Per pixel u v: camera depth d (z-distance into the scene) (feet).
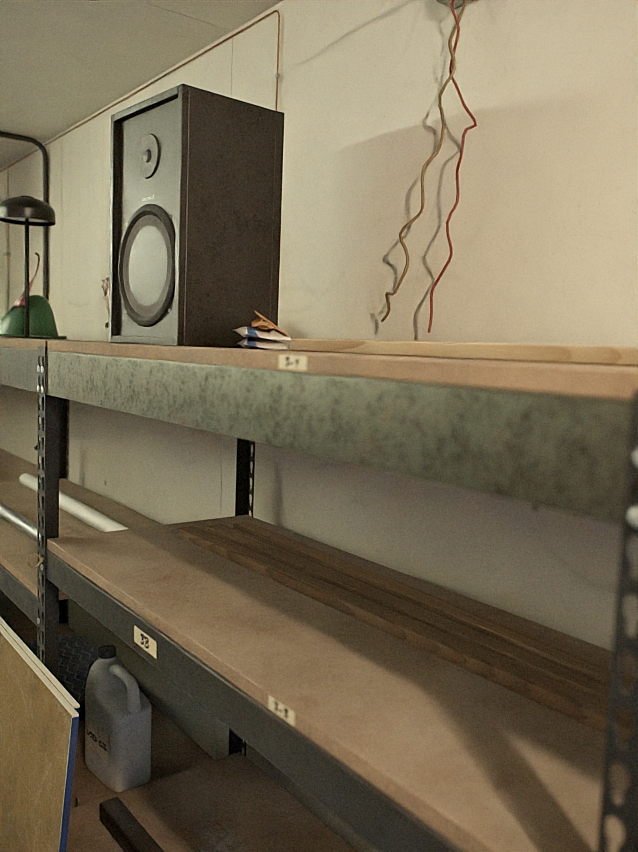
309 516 5.403
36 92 7.726
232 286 4.323
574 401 1.717
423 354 3.088
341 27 4.956
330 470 5.193
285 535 5.126
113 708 5.721
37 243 10.076
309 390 2.516
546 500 1.786
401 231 4.285
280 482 5.682
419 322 4.471
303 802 5.571
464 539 4.243
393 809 2.248
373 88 4.728
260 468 5.896
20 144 9.857
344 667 3.048
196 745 6.439
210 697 3.125
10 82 7.450
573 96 3.610
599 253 3.526
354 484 4.993
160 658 3.496
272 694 2.789
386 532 4.758
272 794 5.353
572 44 3.605
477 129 4.080
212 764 5.705
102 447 8.474
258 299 4.452
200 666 3.187
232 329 4.353
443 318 4.318
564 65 3.643
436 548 4.417
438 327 4.351
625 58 3.395
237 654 3.135
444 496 4.354
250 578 4.158
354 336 4.947
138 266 4.501
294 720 2.673
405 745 2.465
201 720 6.800
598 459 1.674
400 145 4.553
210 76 6.324
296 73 5.365
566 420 1.736
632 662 3.206
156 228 4.326
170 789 5.367
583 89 3.566
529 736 2.553
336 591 3.797
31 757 4.686
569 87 3.625
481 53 4.042
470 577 4.216
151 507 7.500
